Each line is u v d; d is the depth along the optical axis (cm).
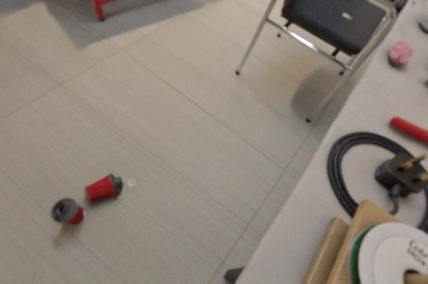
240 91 139.2
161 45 148.6
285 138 127.2
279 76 150.6
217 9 176.7
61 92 120.7
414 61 48.0
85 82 126.0
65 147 106.6
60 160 103.4
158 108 124.6
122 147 110.7
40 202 94.0
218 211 102.6
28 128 108.5
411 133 36.3
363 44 101.0
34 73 124.0
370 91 41.4
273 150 122.3
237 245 96.9
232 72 146.1
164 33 154.6
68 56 133.1
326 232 27.3
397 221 23.5
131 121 118.3
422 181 30.4
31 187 96.2
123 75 132.2
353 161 33.5
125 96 125.3
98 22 150.5
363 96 40.5
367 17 112.0
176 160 111.5
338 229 26.7
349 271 20.4
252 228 101.1
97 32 146.0
